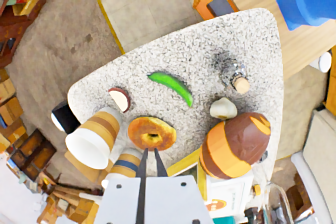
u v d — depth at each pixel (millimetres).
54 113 1039
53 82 1388
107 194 105
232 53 210
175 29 987
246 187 339
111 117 273
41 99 1572
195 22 939
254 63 211
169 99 270
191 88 253
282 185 1995
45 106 1629
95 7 933
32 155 1756
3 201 1788
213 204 414
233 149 195
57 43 1123
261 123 195
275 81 219
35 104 1650
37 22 991
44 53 1191
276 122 264
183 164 336
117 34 1049
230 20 183
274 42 185
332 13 96
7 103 1475
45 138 2041
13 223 1674
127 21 986
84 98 296
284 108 1182
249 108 257
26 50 1179
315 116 1029
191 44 213
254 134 190
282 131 1332
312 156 1114
